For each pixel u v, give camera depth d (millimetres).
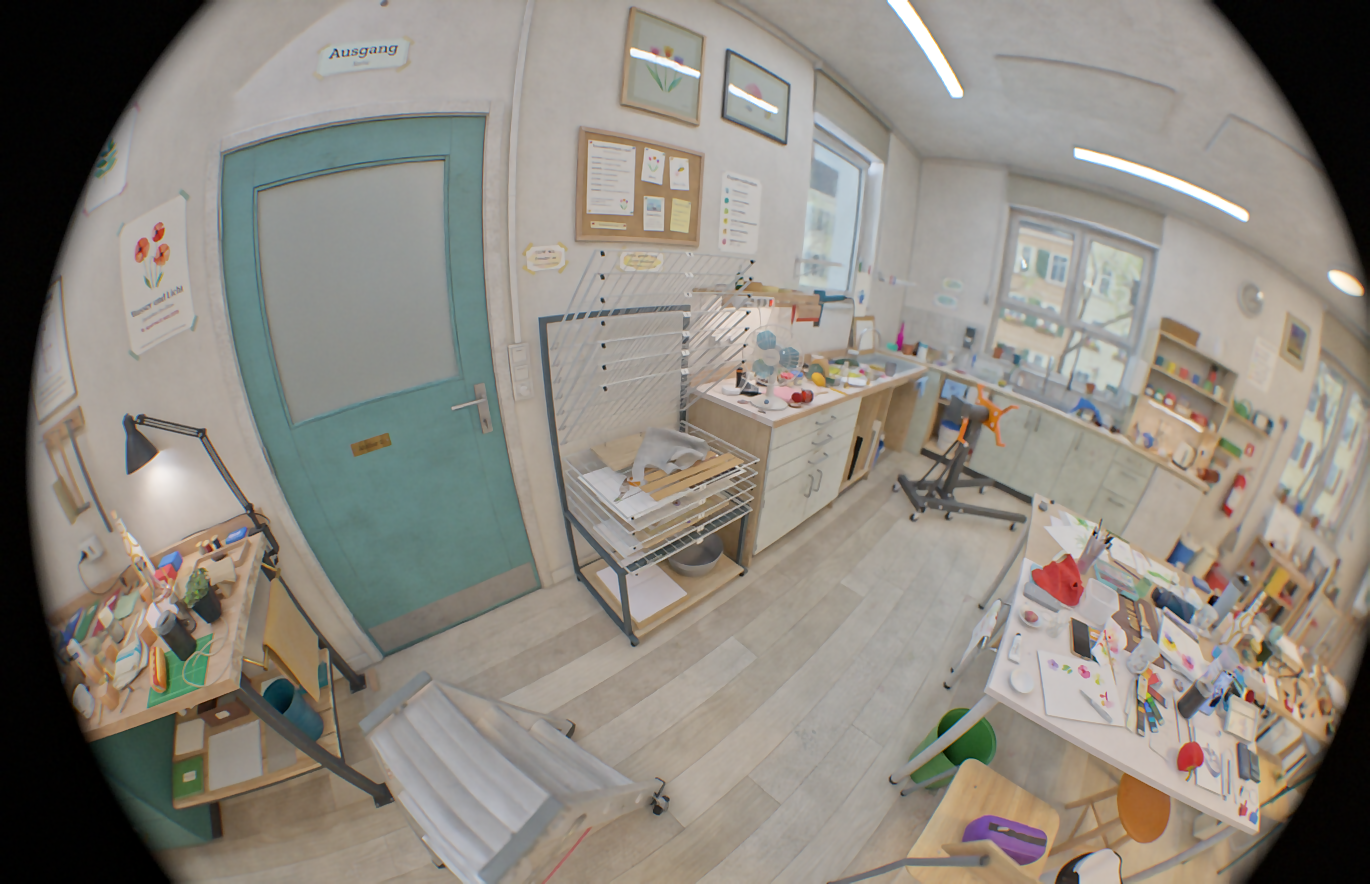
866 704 1315
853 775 1048
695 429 2013
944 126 1946
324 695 761
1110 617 731
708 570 1874
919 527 2414
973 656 1213
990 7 567
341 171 589
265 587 769
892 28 995
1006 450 2740
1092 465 2159
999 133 1701
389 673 1175
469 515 1379
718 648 1572
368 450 1000
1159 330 1546
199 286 368
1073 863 354
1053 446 2402
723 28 1086
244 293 509
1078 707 537
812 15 1046
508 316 1199
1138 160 975
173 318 320
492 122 816
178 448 432
